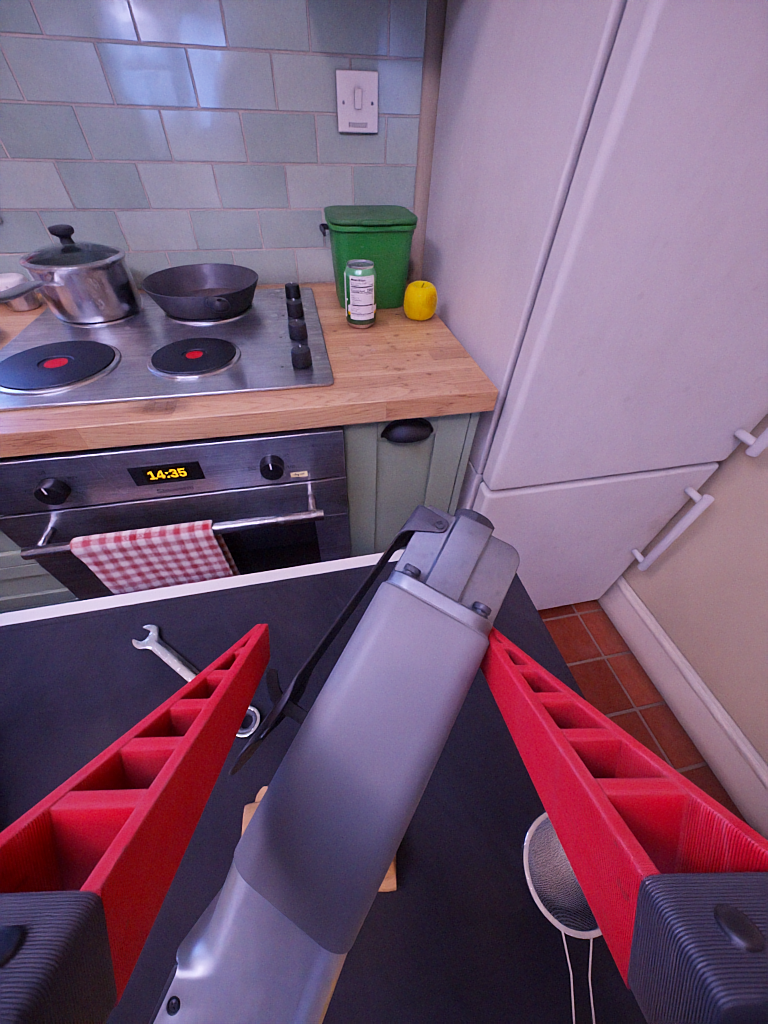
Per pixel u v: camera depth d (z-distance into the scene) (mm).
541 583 1151
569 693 93
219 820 325
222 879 301
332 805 100
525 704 91
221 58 706
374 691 109
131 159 776
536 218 526
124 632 439
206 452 605
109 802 64
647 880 52
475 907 293
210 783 85
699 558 1004
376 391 623
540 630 452
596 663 1227
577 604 1374
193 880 300
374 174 868
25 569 769
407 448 748
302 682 135
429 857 312
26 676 403
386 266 816
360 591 133
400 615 116
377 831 97
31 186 776
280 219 893
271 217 887
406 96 789
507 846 318
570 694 92
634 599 1226
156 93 721
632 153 411
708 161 431
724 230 490
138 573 686
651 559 1047
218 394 603
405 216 770
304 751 105
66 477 587
